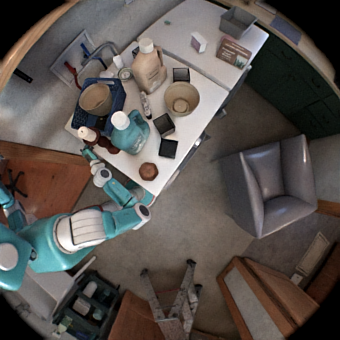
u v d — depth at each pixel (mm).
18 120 483
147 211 533
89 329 915
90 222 307
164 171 692
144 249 1699
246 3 690
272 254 1649
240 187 1041
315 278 1526
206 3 658
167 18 671
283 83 1151
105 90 627
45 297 1071
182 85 600
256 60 1151
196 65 675
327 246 1611
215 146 1648
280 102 1403
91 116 691
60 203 1723
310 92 977
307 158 917
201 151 1654
